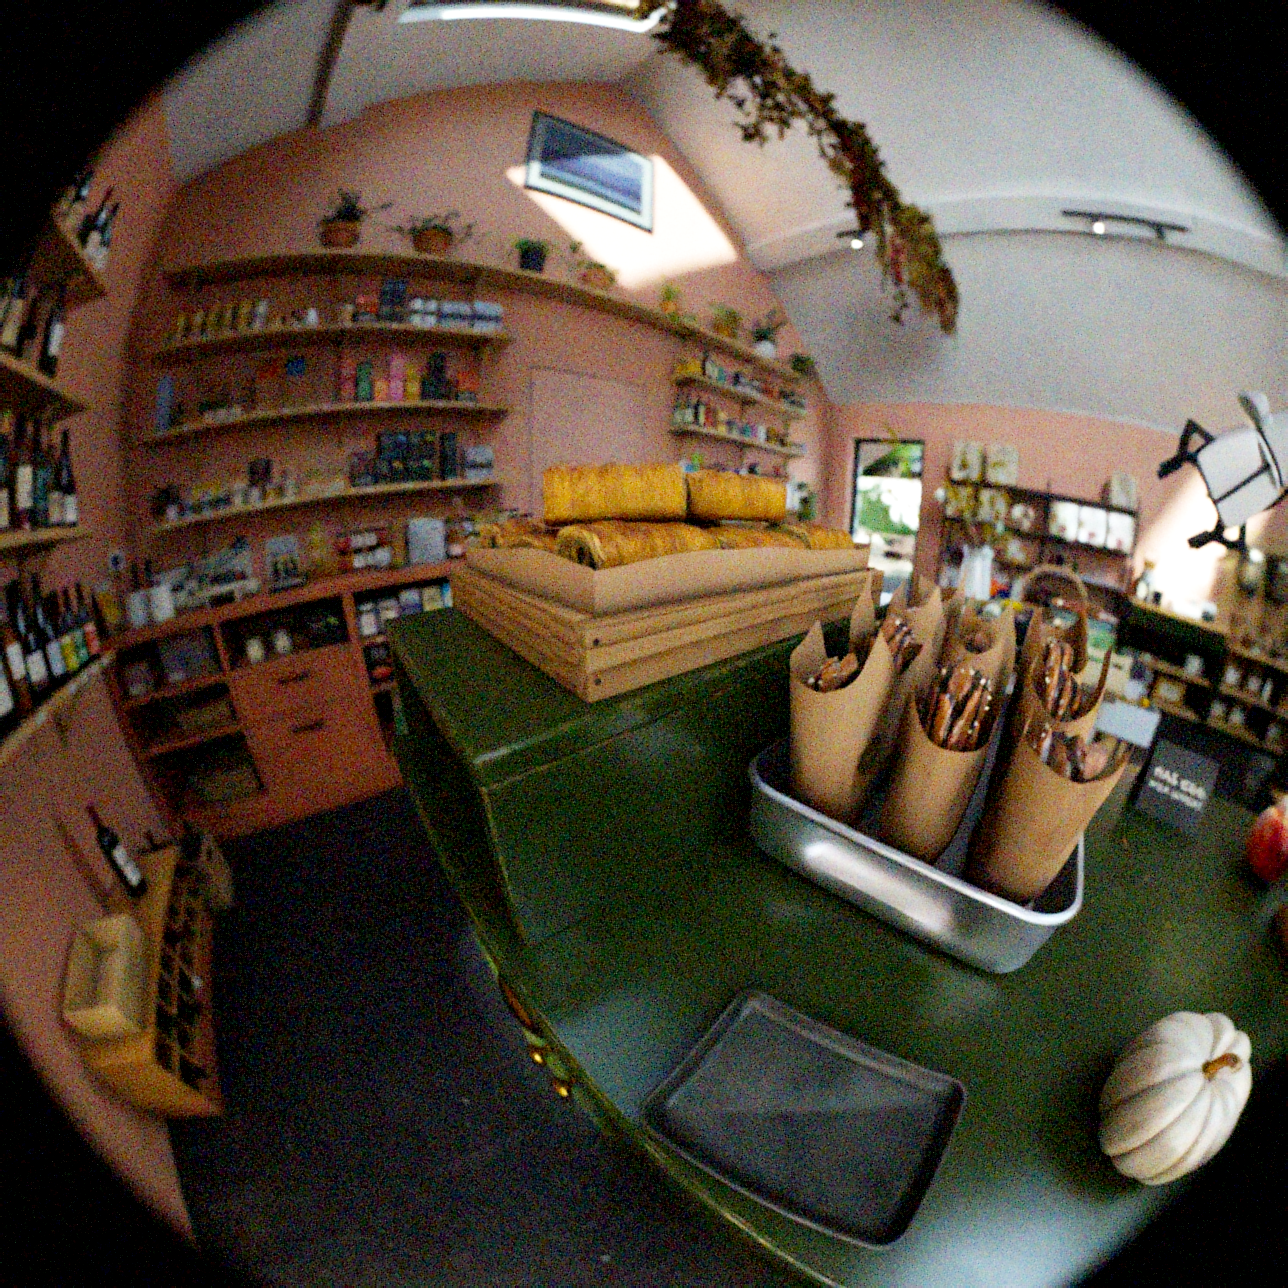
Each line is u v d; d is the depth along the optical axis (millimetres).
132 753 808
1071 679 234
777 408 3485
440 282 1617
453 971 928
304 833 1314
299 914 961
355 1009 731
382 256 1239
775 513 393
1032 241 1427
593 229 2026
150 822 813
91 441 520
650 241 2316
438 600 1716
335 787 1487
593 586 229
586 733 214
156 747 903
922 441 3863
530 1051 344
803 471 4285
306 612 1446
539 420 2294
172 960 456
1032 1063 110
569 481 299
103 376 478
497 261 1759
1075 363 2047
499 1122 551
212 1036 437
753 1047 165
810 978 206
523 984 202
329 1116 423
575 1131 559
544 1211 362
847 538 439
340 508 1703
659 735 256
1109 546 2303
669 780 274
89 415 465
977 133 921
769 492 385
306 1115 395
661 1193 425
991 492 3049
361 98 630
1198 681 1721
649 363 2669
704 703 278
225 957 693
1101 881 211
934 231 1429
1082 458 2526
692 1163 107
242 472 1287
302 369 1251
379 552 1638
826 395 4285
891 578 7800
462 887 268
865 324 3146
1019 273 1744
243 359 1109
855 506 4713
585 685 226
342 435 1546
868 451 6016
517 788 195
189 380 946
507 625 305
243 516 1366
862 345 3404
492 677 260
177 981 420
